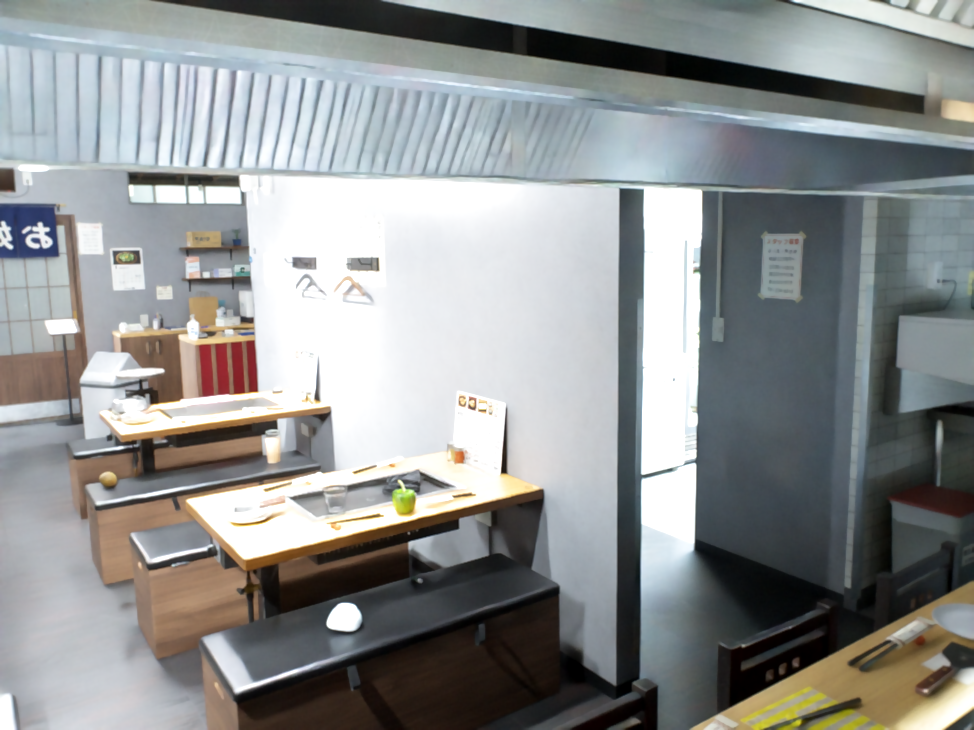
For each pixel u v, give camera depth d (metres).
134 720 2.781
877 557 3.535
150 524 4.006
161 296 8.239
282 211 5.133
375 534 2.667
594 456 2.808
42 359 7.768
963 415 3.506
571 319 2.841
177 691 2.959
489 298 3.260
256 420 4.507
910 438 3.585
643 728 1.489
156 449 5.083
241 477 4.247
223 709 2.335
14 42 0.508
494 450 3.271
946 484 3.829
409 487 3.098
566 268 2.837
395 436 4.094
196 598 3.251
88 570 4.101
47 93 0.521
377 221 4.026
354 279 4.320
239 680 2.242
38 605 3.704
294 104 0.615
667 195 6.158
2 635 3.420
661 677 2.991
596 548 2.848
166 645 3.203
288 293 5.186
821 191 0.982
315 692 2.333
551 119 0.757
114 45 0.541
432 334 3.676
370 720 2.452
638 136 0.823
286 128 0.614
